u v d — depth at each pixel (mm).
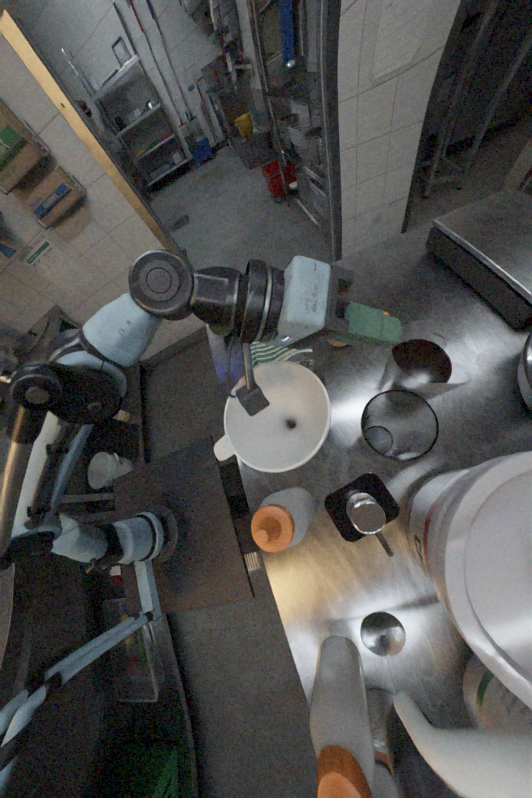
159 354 1836
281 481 414
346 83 688
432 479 305
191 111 2972
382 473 366
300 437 235
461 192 1574
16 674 483
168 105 2811
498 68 1261
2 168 562
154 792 680
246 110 2442
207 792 840
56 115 555
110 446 1533
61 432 150
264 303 154
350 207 1207
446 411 365
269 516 234
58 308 1140
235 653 1031
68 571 780
